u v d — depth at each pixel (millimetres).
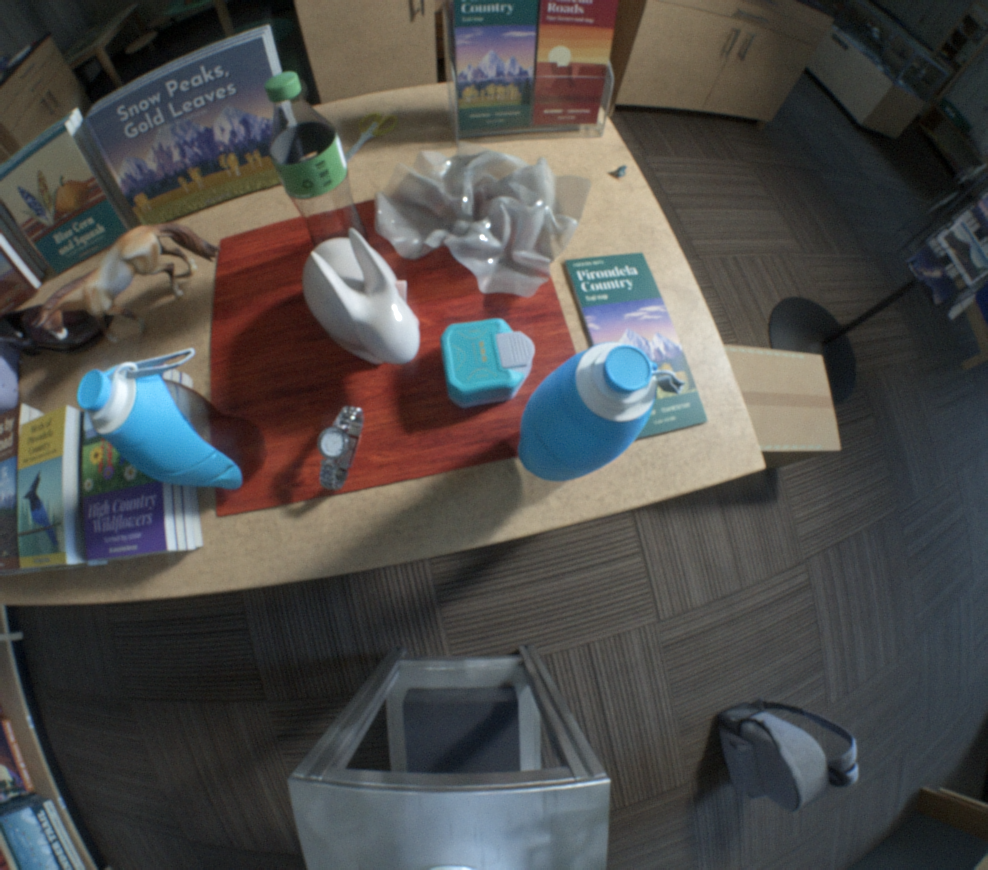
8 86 721
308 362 445
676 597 1174
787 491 1283
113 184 415
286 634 1070
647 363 228
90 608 1001
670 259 518
